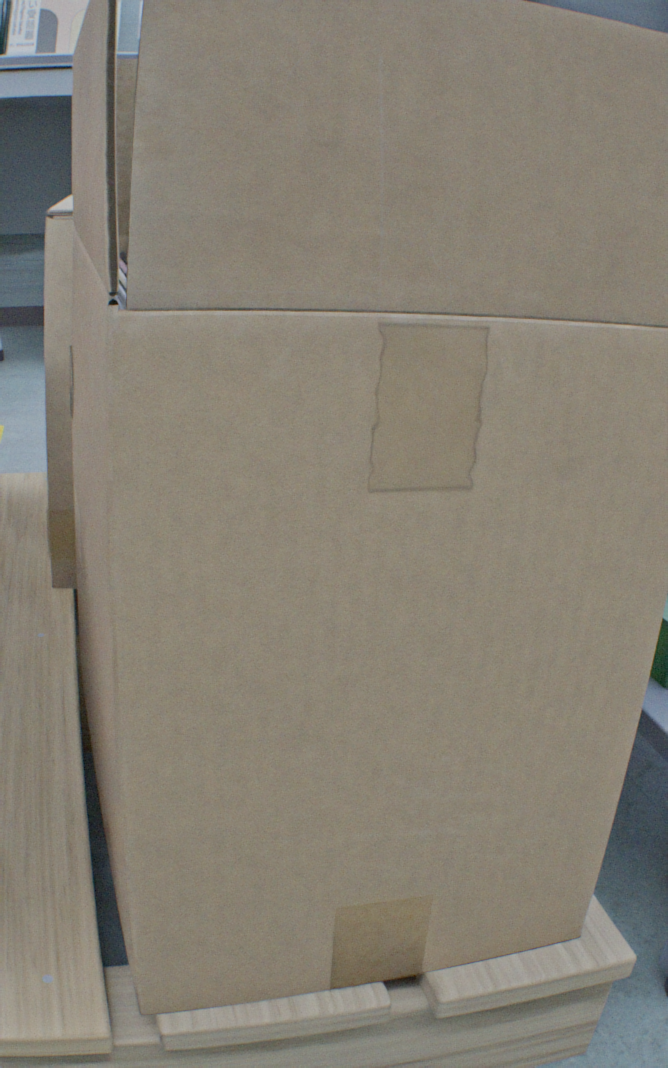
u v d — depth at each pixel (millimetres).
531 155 333
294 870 430
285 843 422
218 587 365
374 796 426
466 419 368
